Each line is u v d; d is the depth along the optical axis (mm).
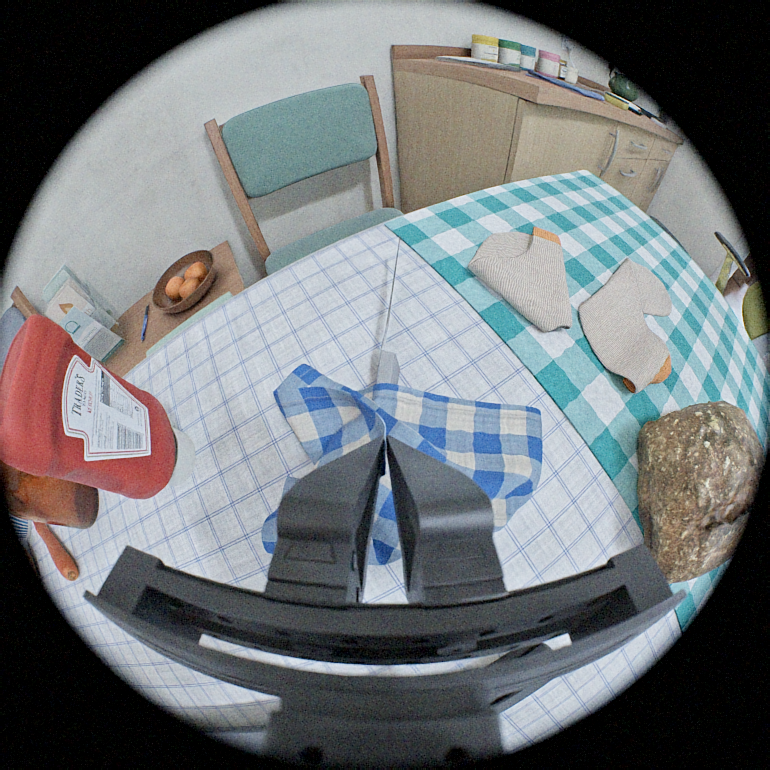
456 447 193
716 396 179
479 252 265
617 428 186
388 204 790
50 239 330
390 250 282
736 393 174
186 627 53
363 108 503
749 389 171
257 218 727
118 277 571
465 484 78
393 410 196
